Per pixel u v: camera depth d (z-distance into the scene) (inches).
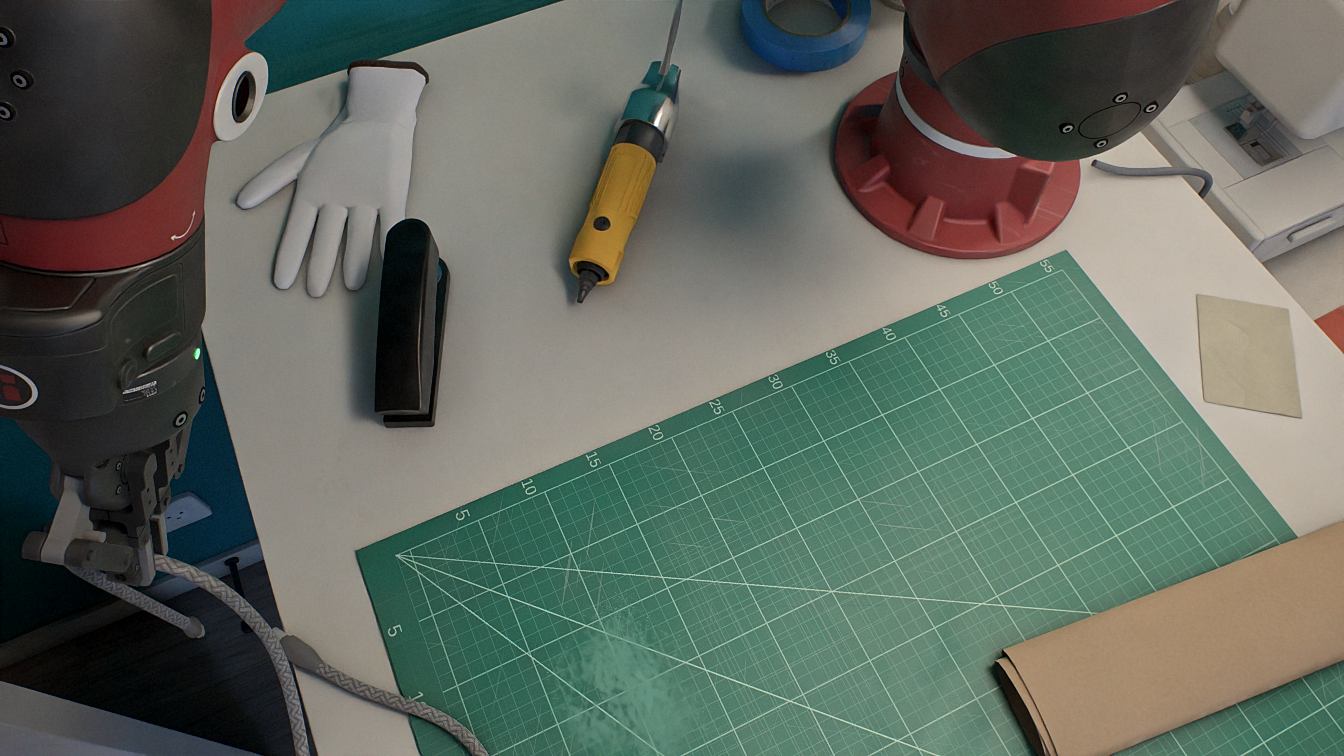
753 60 34.48
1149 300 29.68
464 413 27.71
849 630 24.68
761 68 34.29
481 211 31.18
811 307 29.49
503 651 24.38
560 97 33.58
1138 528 26.03
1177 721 23.12
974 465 26.89
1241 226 35.90
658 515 26.14
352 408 27.77
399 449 27.16
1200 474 26.80
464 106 33.36
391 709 23.81
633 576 25.33
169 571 19.68
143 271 13.55
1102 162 31.63
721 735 23.45
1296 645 23.81
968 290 29.82
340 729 23.58
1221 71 40.84
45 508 51.30
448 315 29.29
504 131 32.82
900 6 35.51
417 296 26.90
